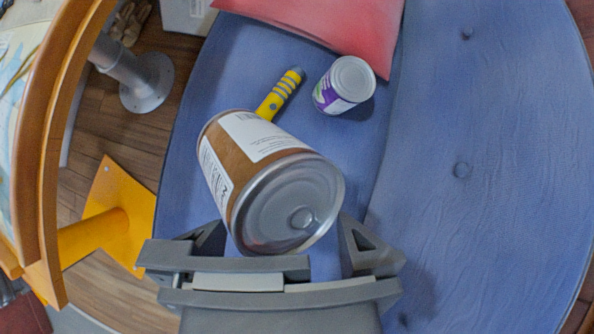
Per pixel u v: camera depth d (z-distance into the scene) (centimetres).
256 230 11.4
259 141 12.0
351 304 7.1
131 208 76.7
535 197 12.2
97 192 72.9
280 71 38.6
